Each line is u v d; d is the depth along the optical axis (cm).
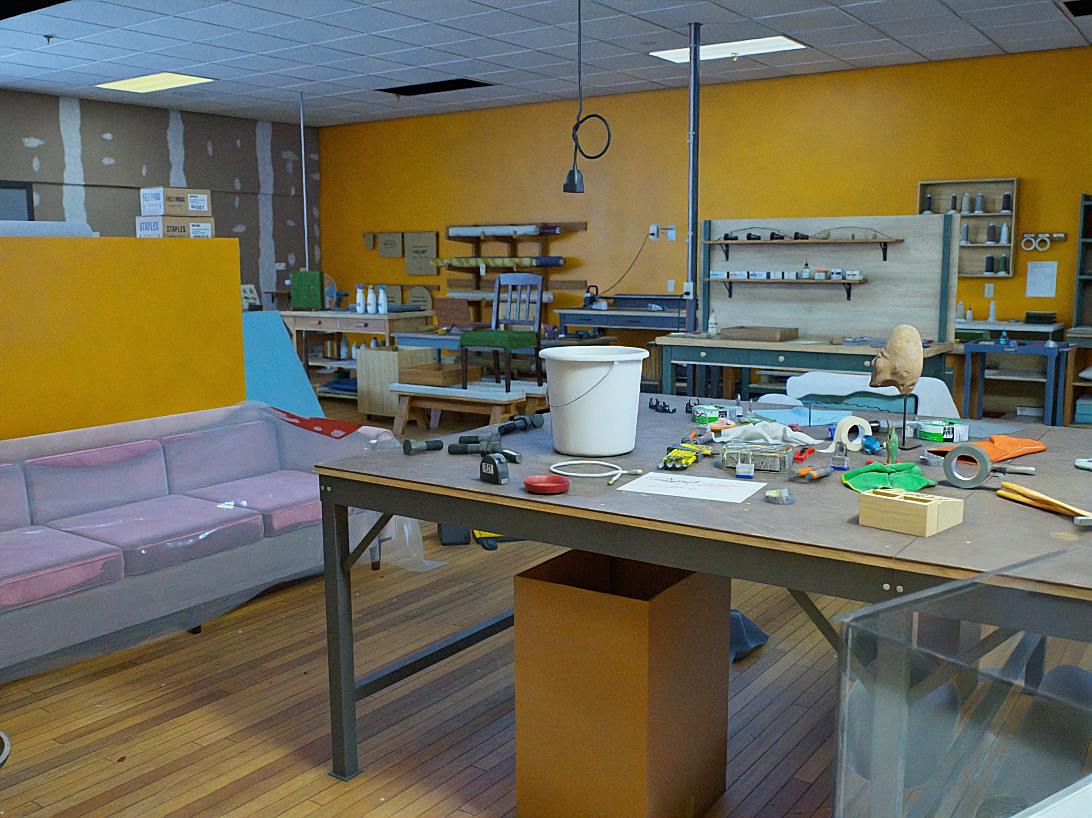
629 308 1013.8
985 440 298.1
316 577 458.2
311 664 360.1
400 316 946.9
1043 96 814.9
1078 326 803.3
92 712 321.7
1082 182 806.9
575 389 273.0
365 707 325.4
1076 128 804.4
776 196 953.5
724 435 305.7
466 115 1146.9
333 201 1282.2
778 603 420.1
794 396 542.2
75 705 326.7
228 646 376.8
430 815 261.9
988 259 844.9
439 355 980.0
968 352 632.4
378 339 1267.7
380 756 293.2
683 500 227.9
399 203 1220.1
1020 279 842.4
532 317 848.3
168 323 567.6
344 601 274.5
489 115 1128.9
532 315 848.0
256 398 751.0
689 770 250.7
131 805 266.5
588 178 1066.9
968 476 250.1
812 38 770.4
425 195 1195.6
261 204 1224.2
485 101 1081.1
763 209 962.3
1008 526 204.0
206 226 598.9
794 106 932.7
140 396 557.0
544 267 1108.0
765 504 223.7
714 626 256.6
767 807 264.4
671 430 318.7
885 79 883.6
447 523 246.0
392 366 864.0
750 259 722.7
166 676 349.7
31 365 505.5
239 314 606.6
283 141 1239.4
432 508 248.2
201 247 581.1
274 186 1234.0
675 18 704.3
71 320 520.8
